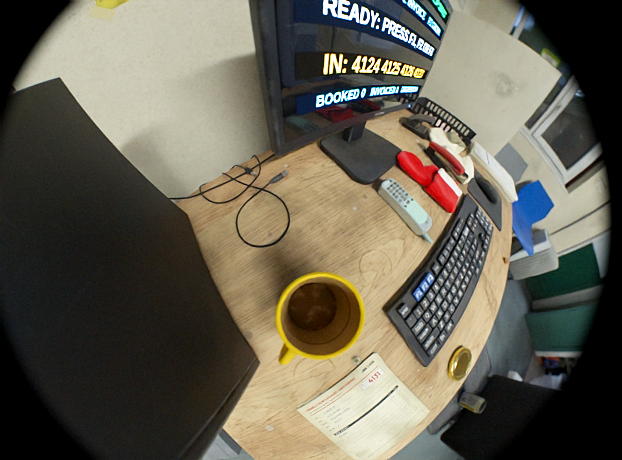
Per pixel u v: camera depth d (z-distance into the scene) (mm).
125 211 97
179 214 227
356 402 129
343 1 52
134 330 52
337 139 343
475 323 154
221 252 241
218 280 221
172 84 179
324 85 135
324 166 321
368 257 233
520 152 428
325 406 130
